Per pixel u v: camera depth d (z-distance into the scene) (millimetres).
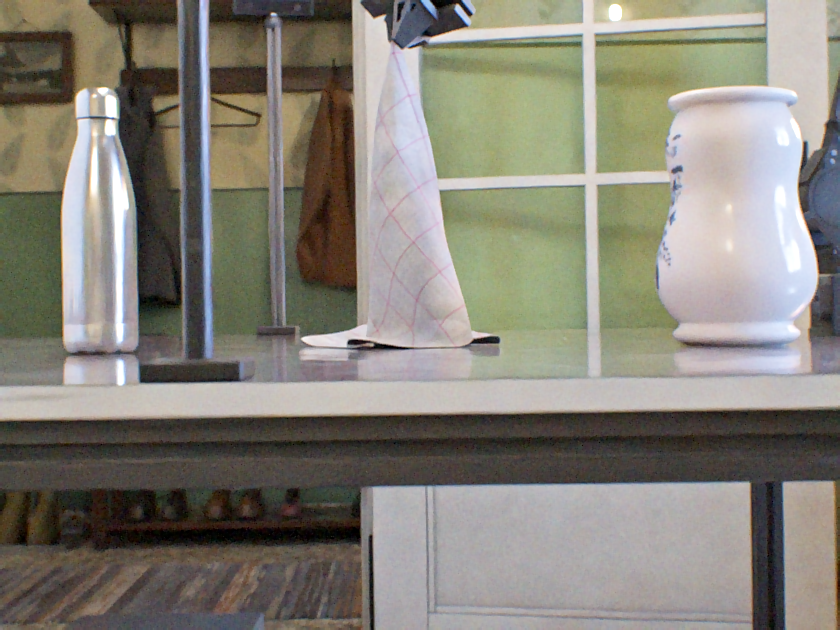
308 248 5004
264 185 5115
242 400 791
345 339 1480
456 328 1357
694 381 783
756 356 1024
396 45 1444
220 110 5115
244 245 5114
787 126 1235
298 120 5115
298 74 5096
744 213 1220
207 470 802
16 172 5115
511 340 1565
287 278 5114
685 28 2672
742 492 2654
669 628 2670
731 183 1226
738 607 2657
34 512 5106
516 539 2745
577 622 2707
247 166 5115
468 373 846
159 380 803
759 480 792
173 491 4889
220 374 801
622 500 2702
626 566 2701
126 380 829
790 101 1251
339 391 789
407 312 1413
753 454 794
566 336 1704
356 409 789
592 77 2706
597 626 2699
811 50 2612
